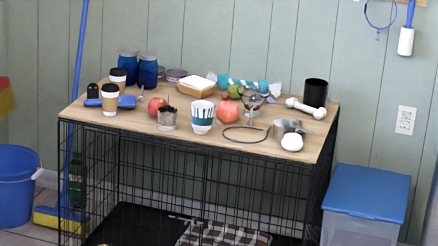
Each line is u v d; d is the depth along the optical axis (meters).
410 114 3.183
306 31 3.197
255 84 3.224
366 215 2.852
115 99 2.899
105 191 3.698
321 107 3.065
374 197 2.975
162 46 3.391
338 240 3.199
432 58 3.090
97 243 3.357
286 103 3.115
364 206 2.905
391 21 3.088
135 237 3.427
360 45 3.154
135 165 3.591
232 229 3.499
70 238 3.395
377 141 3.267
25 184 3.367
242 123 2.959
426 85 3.132
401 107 3.185
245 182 3.496
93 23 3.444
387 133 3.243
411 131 3.206
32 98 3.656
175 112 2.839
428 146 3.212
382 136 3.253
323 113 3.049
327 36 3.180
